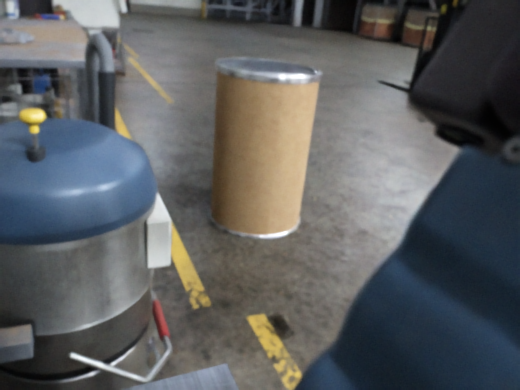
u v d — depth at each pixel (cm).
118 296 91.0
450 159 425.2
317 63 1011.9
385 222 284.5
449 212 7.6
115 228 83.2
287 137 228.0
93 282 85.1
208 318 184.0
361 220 283.7
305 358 168.9
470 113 9.0
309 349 173.5
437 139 489.5
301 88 220.5
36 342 85.4
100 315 89.1
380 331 7.8
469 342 6.6
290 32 1900.1
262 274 216.8
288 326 184.3
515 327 6.3
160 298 192.8
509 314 6.4
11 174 75.2
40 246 76.2
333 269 227.5
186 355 164.4
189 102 536.6
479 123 9.0
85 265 82.6
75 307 84.9
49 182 75.9
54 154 79.2
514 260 6.6
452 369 6.6
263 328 181.6
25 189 74.2
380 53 1393.4
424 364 7.0
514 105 7.6
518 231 6.7
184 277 208.2
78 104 311.1
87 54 127.8
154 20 1743.0
